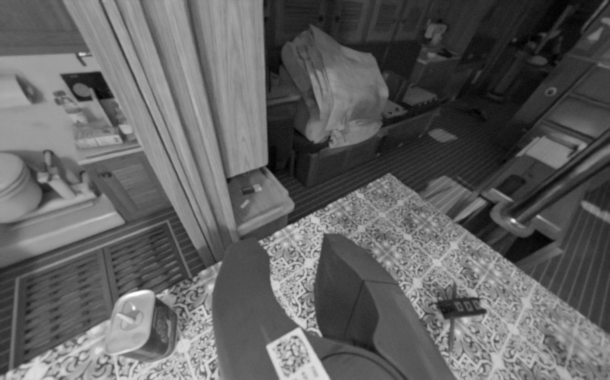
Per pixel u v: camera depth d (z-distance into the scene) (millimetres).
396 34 2213
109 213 1346
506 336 431
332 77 1351
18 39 988
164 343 321
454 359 393
